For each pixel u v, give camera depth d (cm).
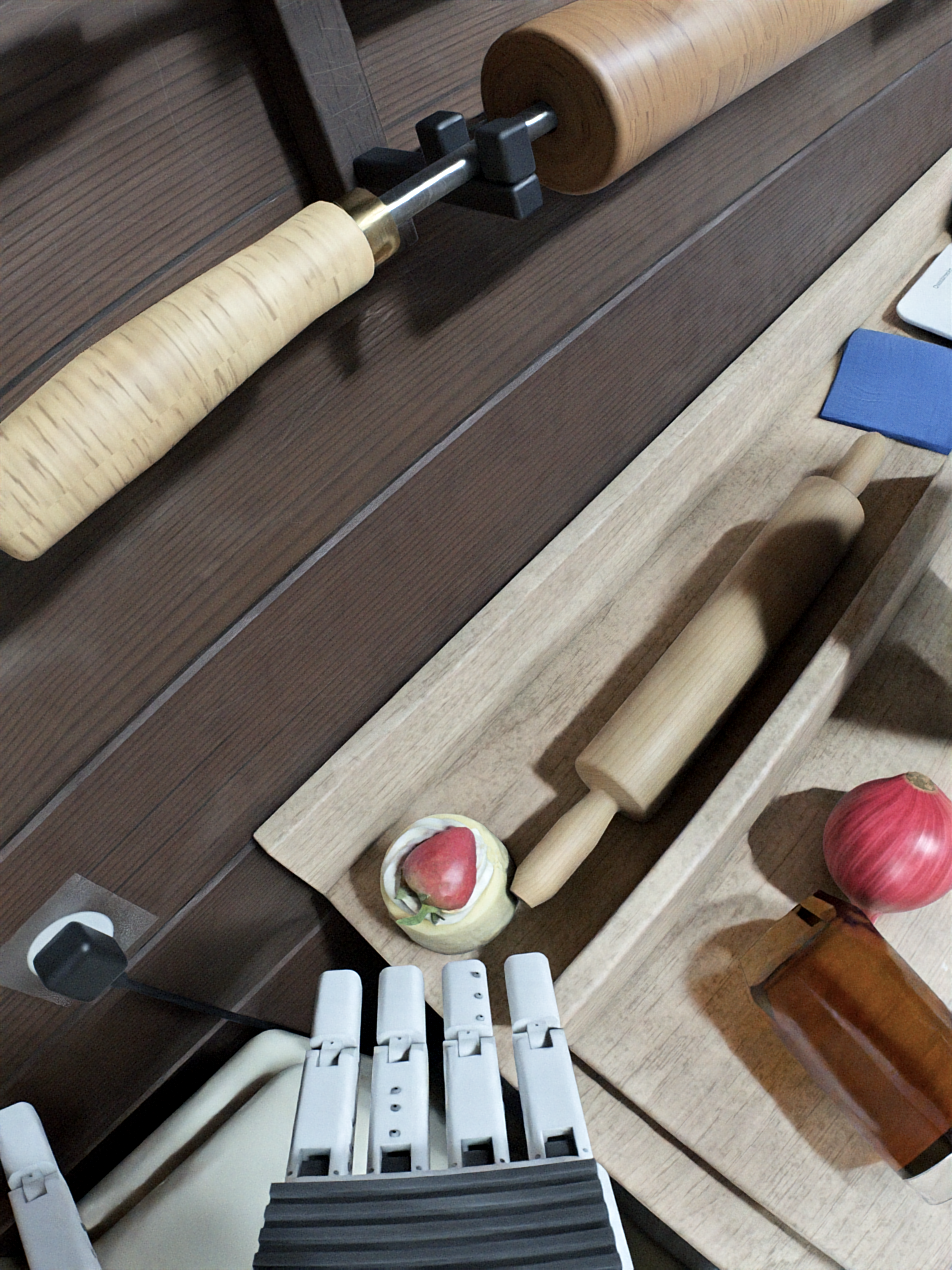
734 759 48.1
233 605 35.4
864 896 35.8
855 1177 31.8
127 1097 48.3
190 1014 48.8
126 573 30.5
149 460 18.5
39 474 16.5
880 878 34.6
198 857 41.9
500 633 48.7
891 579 43.4
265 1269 12.9
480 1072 19.9
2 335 22.5
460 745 52.0
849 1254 29.7
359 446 36.1
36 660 29.2
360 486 37.4
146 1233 36.8
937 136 66.3
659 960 40.7
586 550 51.1
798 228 54.8
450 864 41.8
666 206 42.7
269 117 24.9
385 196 20.7
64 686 30.7
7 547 16.8
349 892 49.0
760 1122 34.6
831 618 51.9
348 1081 19.9
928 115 62.6
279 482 33.9
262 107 24.5
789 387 62.0
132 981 40.5
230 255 26.9
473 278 35.7
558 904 45.7
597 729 51.6
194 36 21.5
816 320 59.9
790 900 40.8
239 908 47.0
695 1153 35.9
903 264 68.9
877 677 46.8
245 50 22.9
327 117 24.0
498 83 23.1
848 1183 31.7
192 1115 43.5
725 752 48.5
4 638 27.7
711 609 48.6
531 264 37.8
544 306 40.0
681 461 54.5
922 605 48.7
